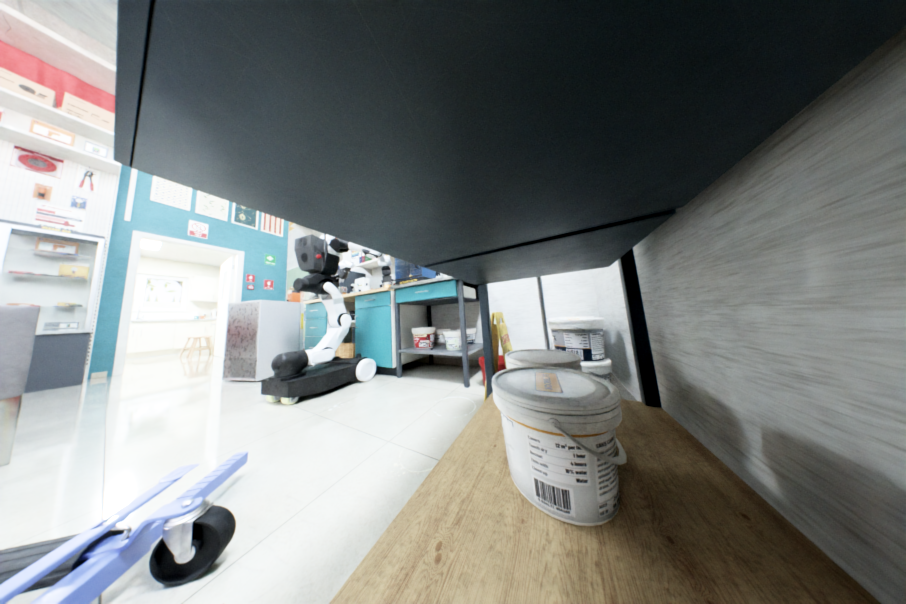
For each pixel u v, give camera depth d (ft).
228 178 0.632
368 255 5.270
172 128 0.468
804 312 0.873
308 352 4.808
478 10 0.313
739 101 0.479
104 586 1.175
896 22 0.354
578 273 5.192
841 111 0.699
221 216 11.556
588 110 0.480
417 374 5.899
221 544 1.351
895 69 0.587
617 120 0.510
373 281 9.252
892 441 0.679
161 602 1.208
